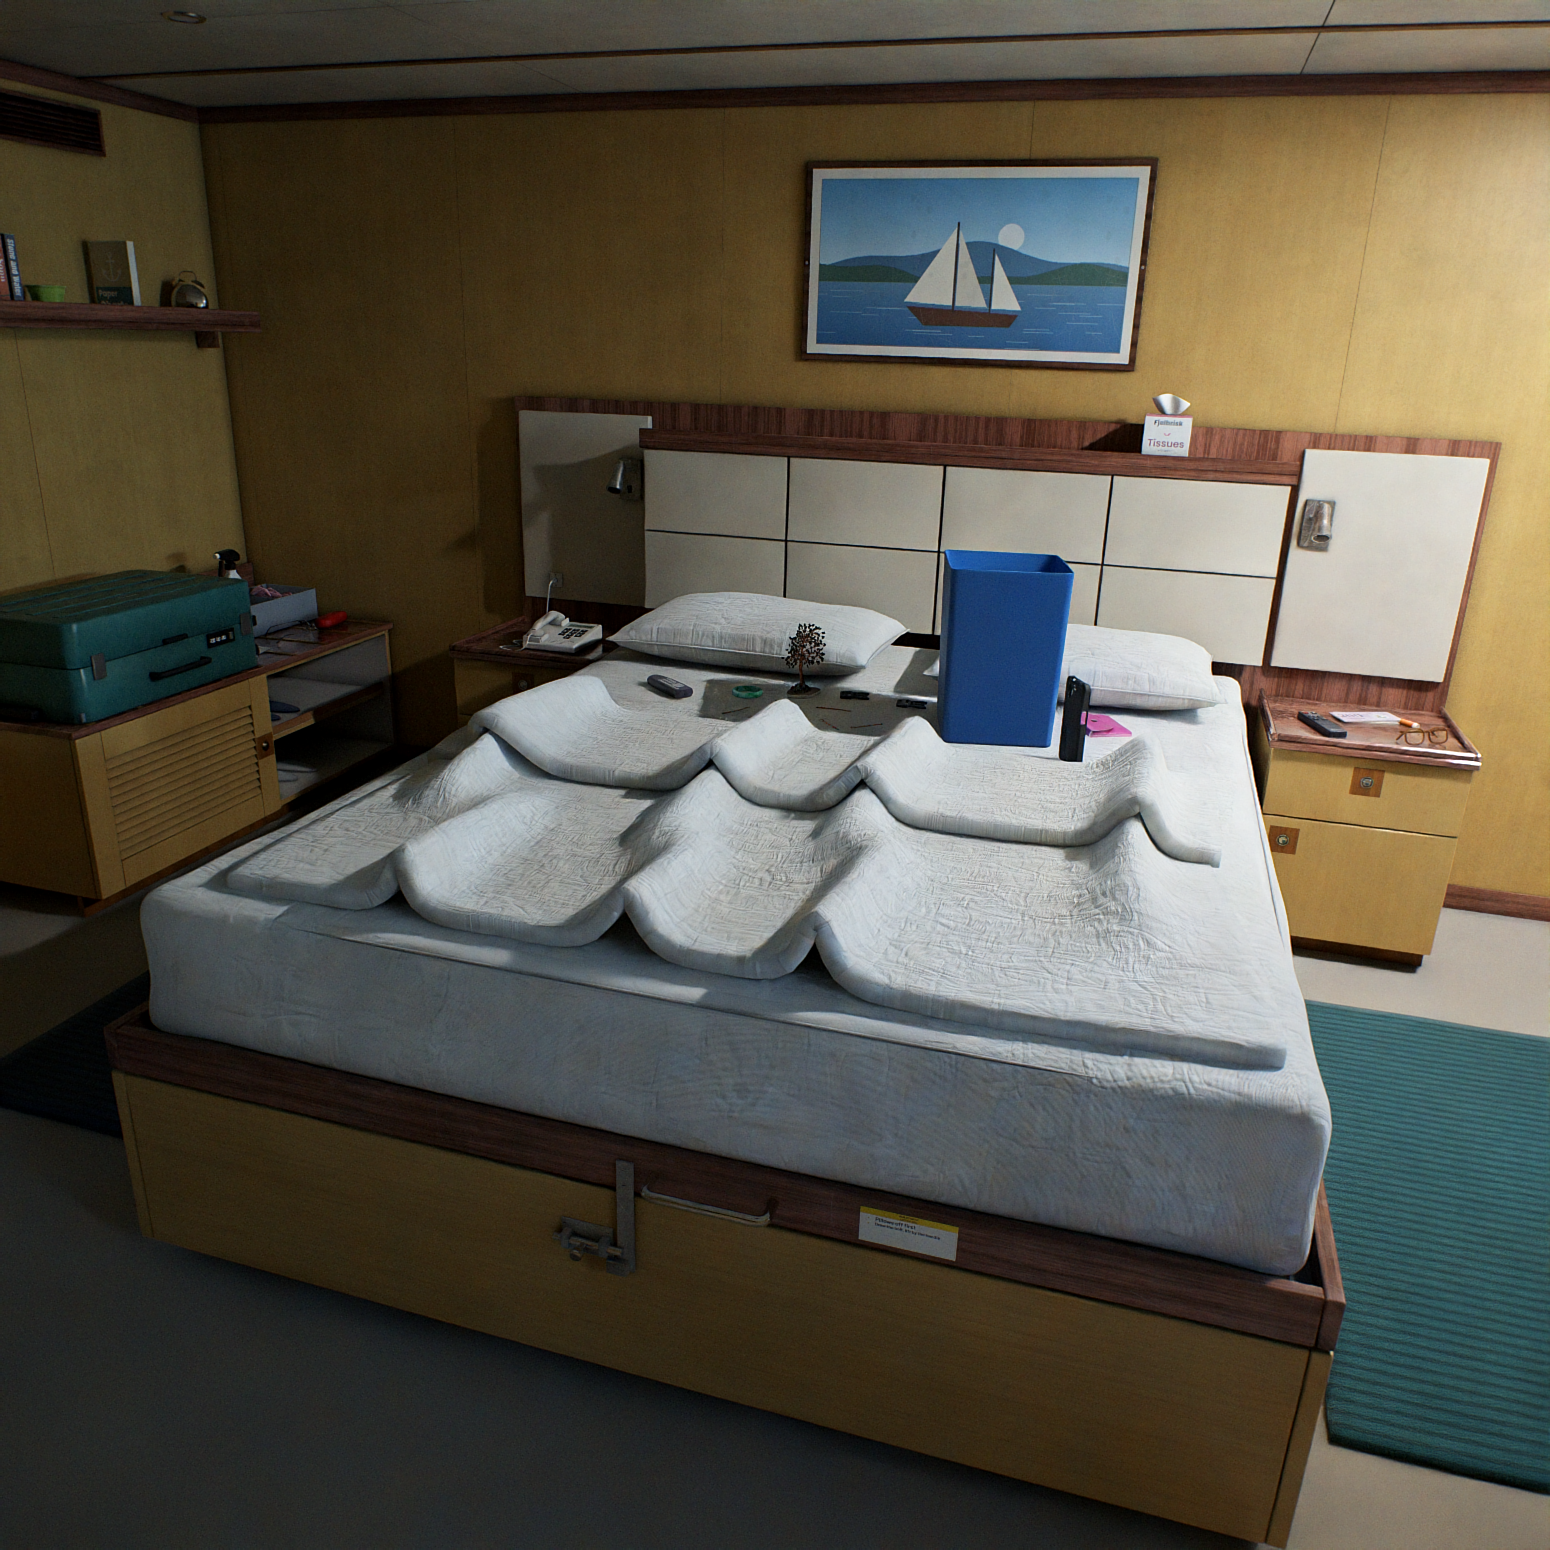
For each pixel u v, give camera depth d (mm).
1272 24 2418
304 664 4172
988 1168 1424
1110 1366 1442
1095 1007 1479
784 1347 1582
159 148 3558
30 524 3307
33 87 3142
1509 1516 1558
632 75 3084
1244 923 1768
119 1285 1872
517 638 3607
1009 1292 1451
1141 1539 1518
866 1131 1464
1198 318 3058
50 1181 2095
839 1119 1473
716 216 3326
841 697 2836
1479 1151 2282
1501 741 3158
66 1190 2075
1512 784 3183
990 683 2485
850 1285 1518
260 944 1691
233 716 3372
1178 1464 1458
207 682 3262
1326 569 3105
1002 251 3132
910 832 2004
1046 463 3110
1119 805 1919
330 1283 1806
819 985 1561
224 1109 1755
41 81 3155
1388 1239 2041
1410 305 2914
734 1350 1610
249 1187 1792
